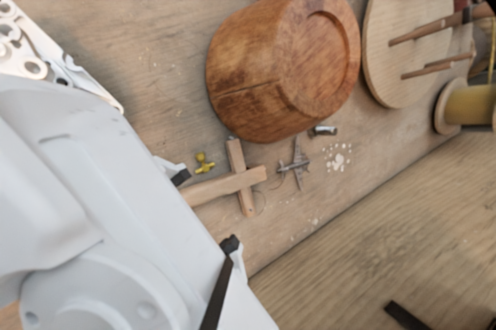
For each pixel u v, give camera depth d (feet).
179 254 0.292
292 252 1.628
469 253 1.222
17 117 0.203
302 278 1.391
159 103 0.992
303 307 1.217
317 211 1.708
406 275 1.208
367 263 1.344
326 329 1.084
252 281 1.497
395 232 1.497
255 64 0.758
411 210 1.642
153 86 0.964
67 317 0.194
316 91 0.836
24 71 0.491
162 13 0.918
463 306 1.008
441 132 2.190
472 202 1.544
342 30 0.819
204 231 0.382
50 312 0.209
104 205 0.244
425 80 1.673
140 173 0.321
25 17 0.613
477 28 2.912
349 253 1.454
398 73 1.502
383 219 1.643
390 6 1.308
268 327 0.377
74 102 0.280
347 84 0.884
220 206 1.276
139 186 0.303
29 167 0.166
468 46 2.172
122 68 0.896
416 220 1.540
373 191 2.010
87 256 0.188
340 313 1.130
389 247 1.402
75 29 0.806
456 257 1.222
